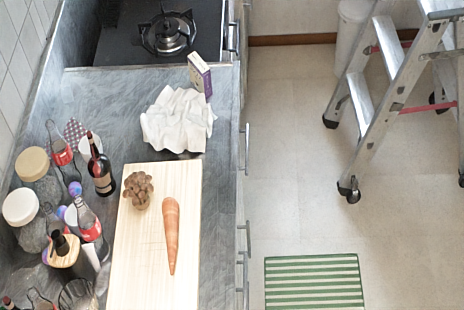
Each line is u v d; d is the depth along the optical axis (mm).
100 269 1197
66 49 1590
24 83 1340
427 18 1781
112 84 1511
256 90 2785
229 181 1307
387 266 2212
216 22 1701
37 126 1365
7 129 1248
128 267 1169
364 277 2192
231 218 1249
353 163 2244
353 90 2318
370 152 2207
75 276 1099
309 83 2791
